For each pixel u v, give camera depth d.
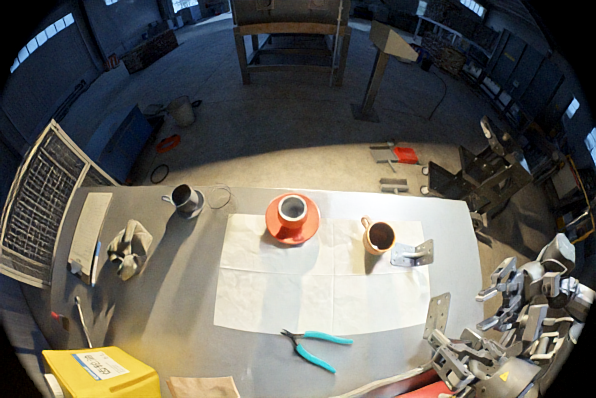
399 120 1.863
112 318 0.274
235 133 1.718
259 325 0.306
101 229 0.383
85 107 3.147
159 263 0.353
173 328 0.290
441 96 2.366
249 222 0.401
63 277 0.288
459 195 1.255
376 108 1.946
